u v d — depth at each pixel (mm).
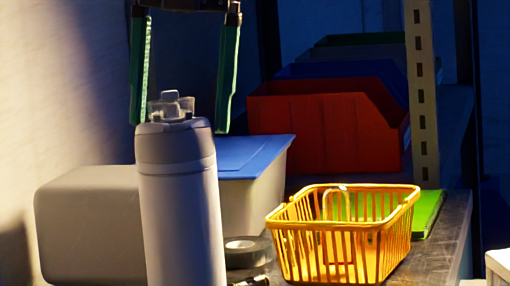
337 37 2719
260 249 1548
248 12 2719
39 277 1573
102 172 1510
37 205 1465
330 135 1993
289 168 2019
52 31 1668
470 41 2734
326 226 1397
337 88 2127
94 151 1804
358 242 1556
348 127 1985
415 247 1573
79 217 1449
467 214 1733
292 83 2142
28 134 1583
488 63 5441
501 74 5438
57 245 1465
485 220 4062
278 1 3012
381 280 1412
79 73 1757
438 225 1661
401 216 1462
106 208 1436
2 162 1507
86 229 1450
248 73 2702
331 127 1991
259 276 1440
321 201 1834
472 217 2811
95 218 1443
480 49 5436
